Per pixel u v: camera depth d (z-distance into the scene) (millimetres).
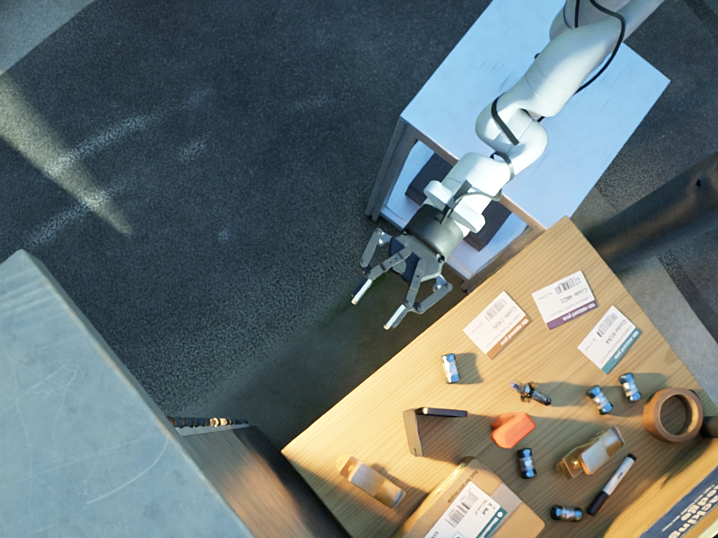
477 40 1630
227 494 424
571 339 1546
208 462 742
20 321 406
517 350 1546
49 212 2457
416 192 2219
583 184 1625
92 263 2455
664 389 1521
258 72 2458
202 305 2452
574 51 1034
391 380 1547
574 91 1090
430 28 2457
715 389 2441
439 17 2457
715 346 2443
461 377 1546
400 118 1640
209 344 2450
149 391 2450
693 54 2452
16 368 405
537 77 1085
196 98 2459
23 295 406
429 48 2456
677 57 2452
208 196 2455
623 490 1542
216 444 926
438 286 1179
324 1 2460
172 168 2457
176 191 2456
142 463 404
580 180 1625
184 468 403
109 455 404
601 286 1546
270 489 1138
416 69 2456
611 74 1627
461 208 1117
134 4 2463
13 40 2465
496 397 1545
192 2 2462
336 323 2449
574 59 1039
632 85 1627
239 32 2460
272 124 2456
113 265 2455
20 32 2465
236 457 1031
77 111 2460
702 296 2443
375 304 2449
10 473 404
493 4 1630
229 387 2448
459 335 1547
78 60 2462
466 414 1397
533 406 1545
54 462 404
